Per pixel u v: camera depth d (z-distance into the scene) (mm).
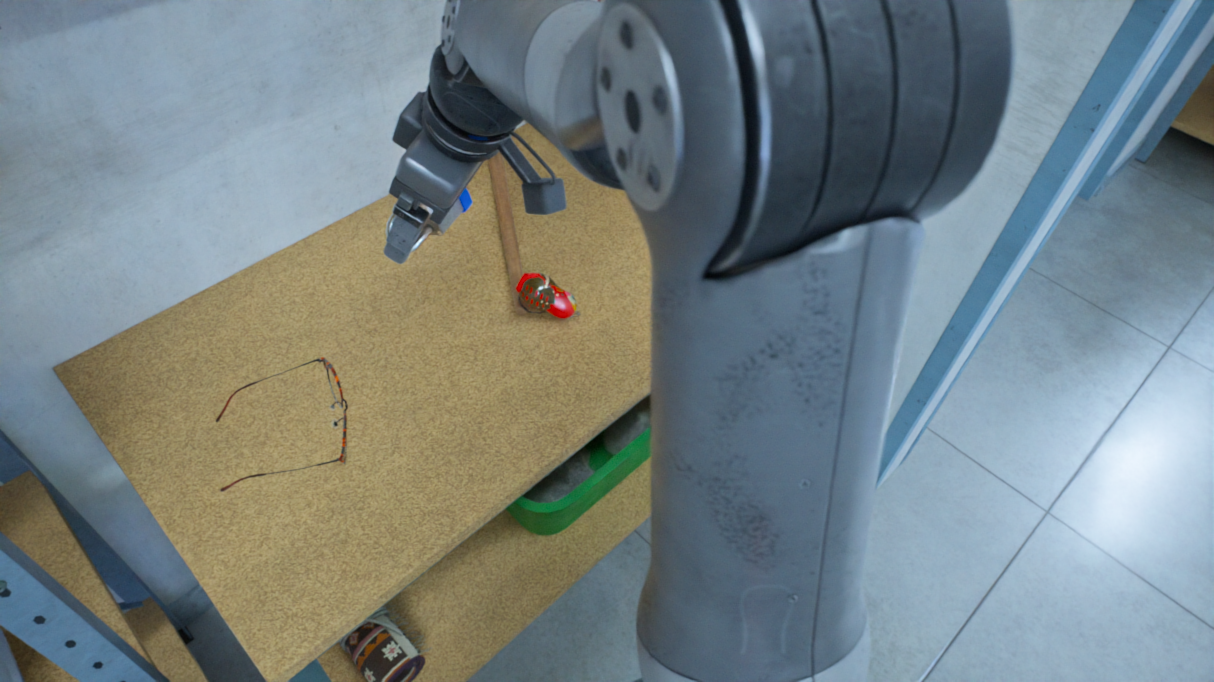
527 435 853
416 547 767
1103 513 1525
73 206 803
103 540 1080
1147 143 2203
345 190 1039
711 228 210
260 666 692
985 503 1529
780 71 183
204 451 826
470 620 1188
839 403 251
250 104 874
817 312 229
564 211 1083
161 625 1195
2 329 824
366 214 1064
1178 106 2104
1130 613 1401
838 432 258
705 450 270
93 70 743
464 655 1155
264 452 828
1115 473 1583
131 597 1197
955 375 1347
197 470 811
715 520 285
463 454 835
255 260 1002
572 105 298
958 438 1622
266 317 944
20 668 798
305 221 1022
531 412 872
